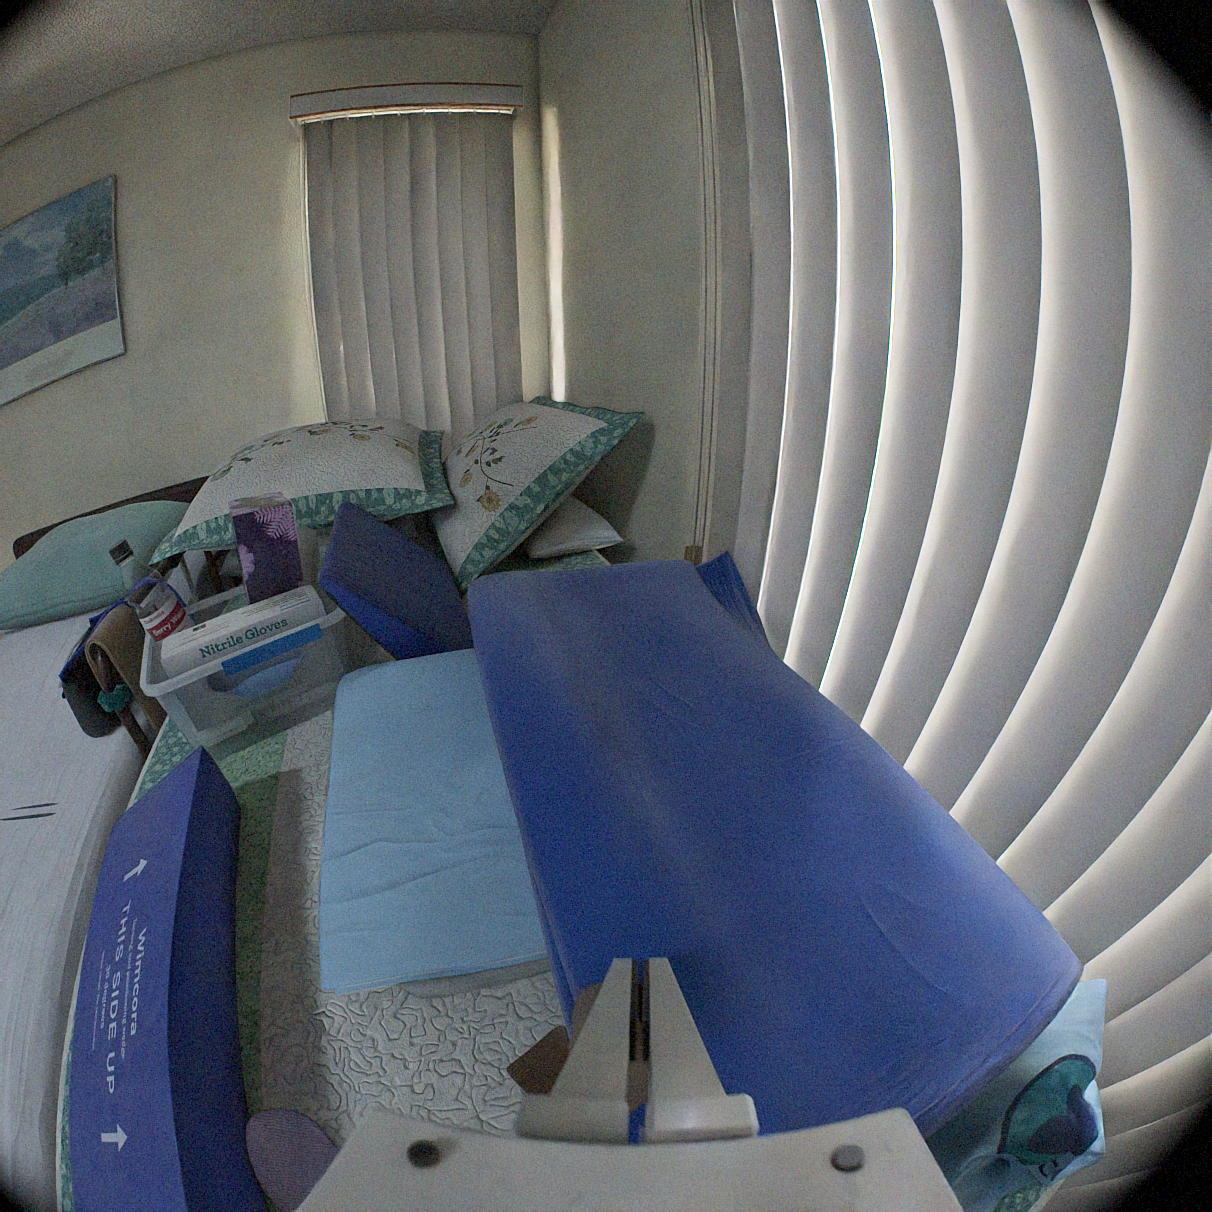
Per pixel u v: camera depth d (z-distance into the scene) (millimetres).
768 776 347
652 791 328
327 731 617
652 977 122
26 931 267
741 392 599
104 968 231
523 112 1038
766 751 370
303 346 1224
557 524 1080
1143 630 188
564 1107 67
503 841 375
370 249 1084
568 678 397
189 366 1105
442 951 284
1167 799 161
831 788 324
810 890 256
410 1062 265
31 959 241
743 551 677
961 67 145
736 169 448
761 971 209
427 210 1077
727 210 501
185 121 679
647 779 339
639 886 246
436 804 409
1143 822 180
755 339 543
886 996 180
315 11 554
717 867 278
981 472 310
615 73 650
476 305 1273
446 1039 286
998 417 279
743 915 245
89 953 250
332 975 267
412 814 398
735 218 490
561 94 890
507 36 856
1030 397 245
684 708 424
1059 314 198
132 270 870
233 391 1202
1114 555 208
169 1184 83
